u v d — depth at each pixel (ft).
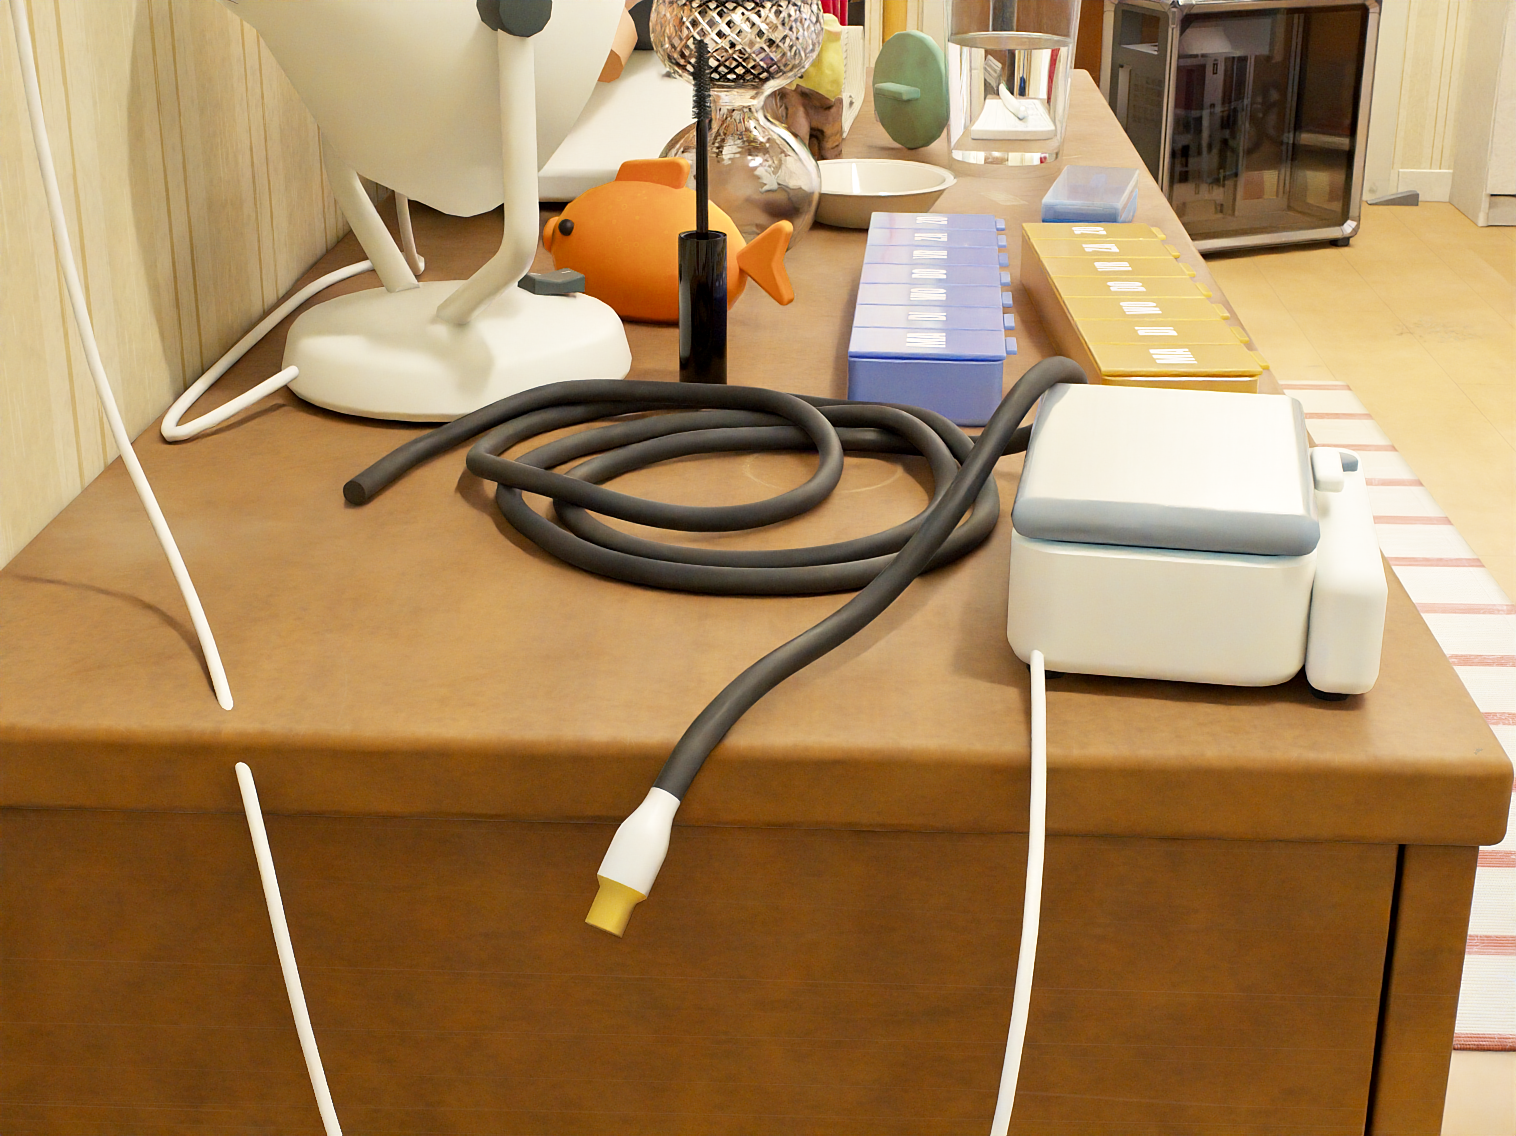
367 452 2.255
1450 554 9.404
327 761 1.634
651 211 2.681
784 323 2.743
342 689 1.703
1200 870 1.660
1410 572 9.203
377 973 1.727
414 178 2.305
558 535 1.952
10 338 1.987
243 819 1.685
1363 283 14.013
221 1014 1.748
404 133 2.245
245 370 2.538
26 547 1.997
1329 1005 1.696
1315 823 1.612
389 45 2.191
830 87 3.542
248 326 2.758
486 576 1.929
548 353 2.349
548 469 2.205
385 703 1.679
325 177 3.138
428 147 2.248
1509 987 6.183
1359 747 1.612
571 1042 1.741
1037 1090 1.736
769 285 2.678
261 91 2.796
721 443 2.231
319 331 2.401
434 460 2.231
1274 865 1.655
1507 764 1.595
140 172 2.334
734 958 1.707
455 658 1.760
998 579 1.926
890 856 1.668
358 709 1.669
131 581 1.915
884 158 3.781
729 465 2.219
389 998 1.735
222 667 1.718
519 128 2.162
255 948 1.725
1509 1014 6.054
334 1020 1.745
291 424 2.344
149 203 2.366
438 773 1.633
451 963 1.721
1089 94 4.438
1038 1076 1.731
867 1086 1.742
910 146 3.850
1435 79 16.136
